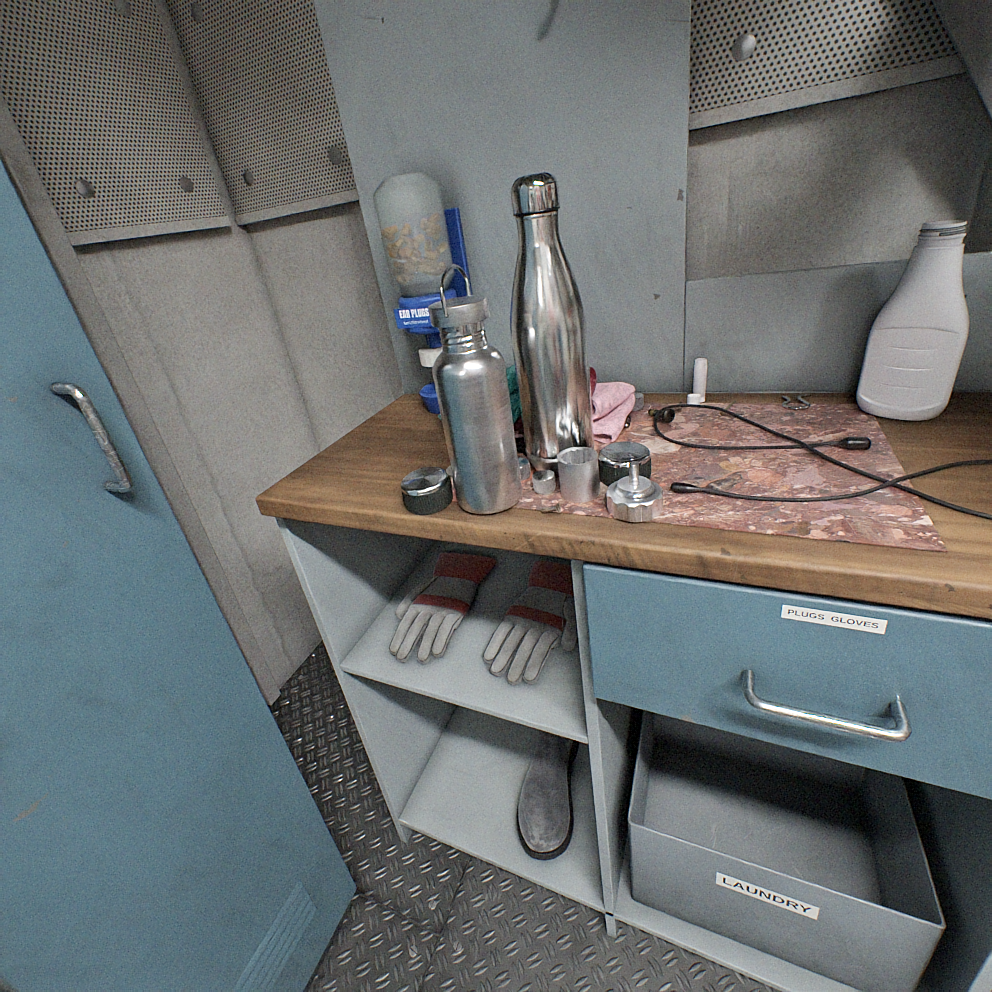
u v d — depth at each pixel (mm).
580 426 558
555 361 520
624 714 815
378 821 1088
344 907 859
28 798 449
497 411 497
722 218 867
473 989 830
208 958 623
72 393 436
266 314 1352
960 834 607
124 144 991
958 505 437
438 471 578
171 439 1135
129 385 983
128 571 516
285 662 1472
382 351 1288
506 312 818
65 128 903
